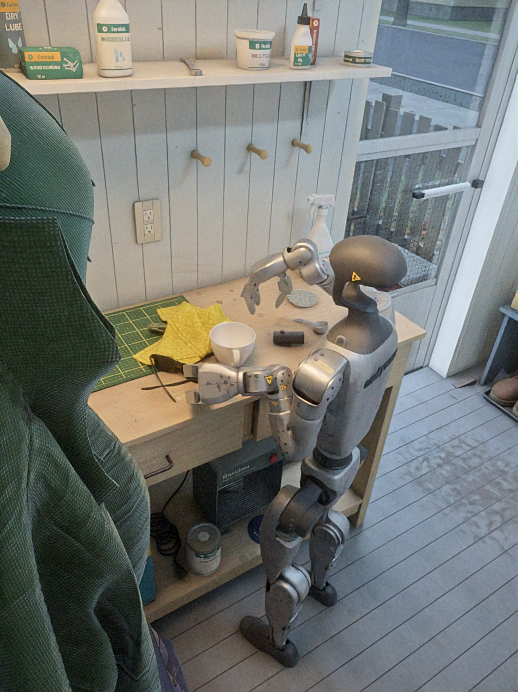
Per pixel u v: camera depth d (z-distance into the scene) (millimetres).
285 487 1289
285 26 1359
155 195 1409
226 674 1597
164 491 1918
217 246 1601
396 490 2199
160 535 1759
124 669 401
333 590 1776
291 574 1430
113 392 1232
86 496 292
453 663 1661
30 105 315
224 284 1668
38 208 300
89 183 345
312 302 1586
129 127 1283
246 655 1644
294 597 1411
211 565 1647
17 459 249
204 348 1343
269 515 1284
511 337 2673
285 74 1203
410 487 2216
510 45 1993
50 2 1073
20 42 1003
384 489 2199
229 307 1561
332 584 1849
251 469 1694
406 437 2452
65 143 325
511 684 1622
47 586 309
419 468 2304
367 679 1609
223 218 1561
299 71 1228
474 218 2417
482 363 2955
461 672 1641
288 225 1705
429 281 2522
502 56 2001
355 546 1975
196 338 1389
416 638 1716
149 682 407
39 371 257
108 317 1475
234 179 1512
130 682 401
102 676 354
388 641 1703
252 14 1299
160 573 1664
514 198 2301
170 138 1351
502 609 1812
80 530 294
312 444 1091
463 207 2353
